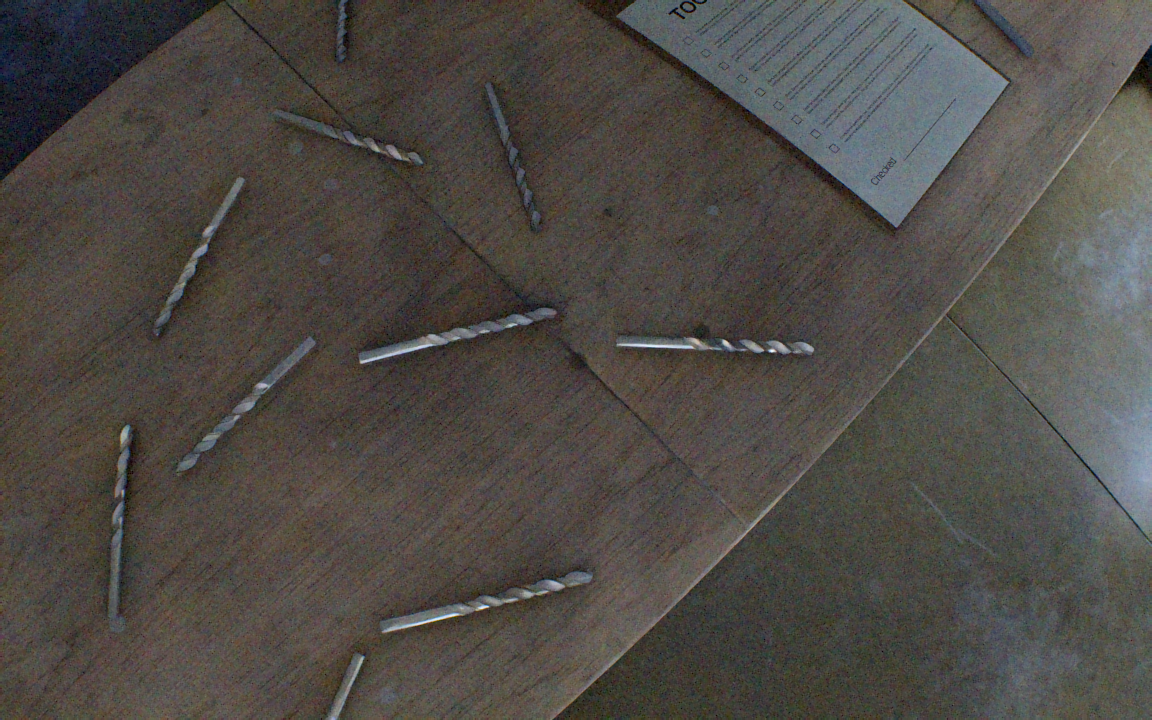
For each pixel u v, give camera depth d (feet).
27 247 2.014
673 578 1.784
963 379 5.315
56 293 1.968
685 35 2.257
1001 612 4.794
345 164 2.105
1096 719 4.530
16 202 2.063
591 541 1.807
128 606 1.713
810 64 2.240
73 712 1.616
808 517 4.991
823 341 1.975
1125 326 5.499
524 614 1.751
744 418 1.907
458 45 2.243
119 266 1.997
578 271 2.017
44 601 1.700
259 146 2.122
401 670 1.701
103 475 1.813
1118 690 4.592
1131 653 4.677
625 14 2.277
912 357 5.357
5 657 1.644
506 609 1.754
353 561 1.776
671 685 4.645
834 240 2.067
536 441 1.878
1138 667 4.641
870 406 5.236
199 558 1.761
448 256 2.022
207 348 1.929
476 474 1.849
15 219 2.044
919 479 5.081
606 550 1.802
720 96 2.192
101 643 1.679
